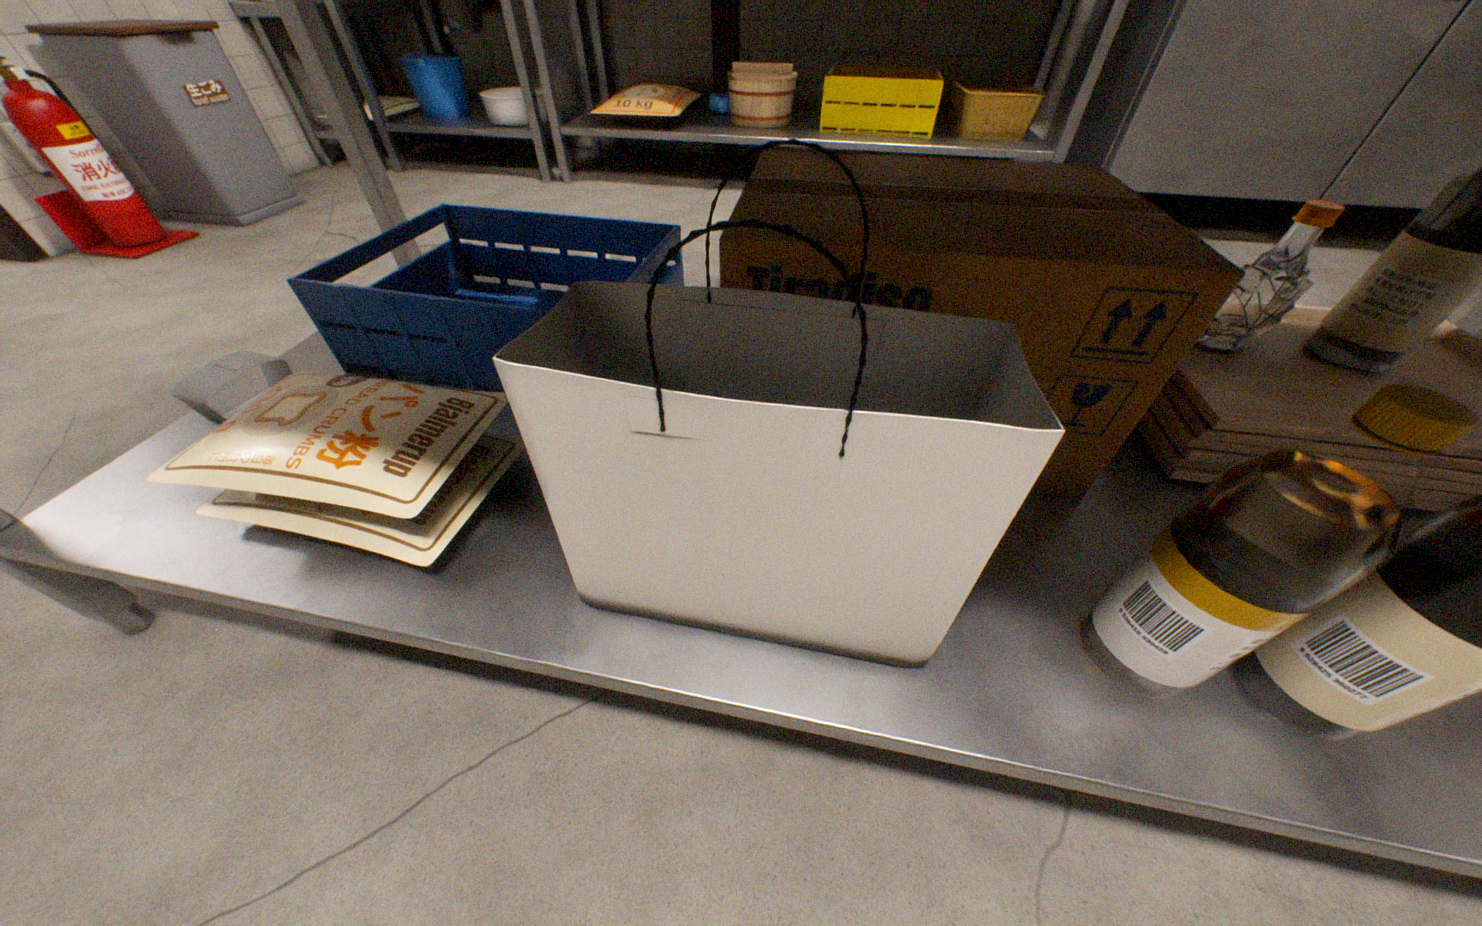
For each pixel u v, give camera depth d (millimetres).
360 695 585
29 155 1412
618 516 351
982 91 1831
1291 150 1425
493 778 524
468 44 2287
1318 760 365
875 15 1949
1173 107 1413
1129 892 461
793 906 453
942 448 252
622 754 541
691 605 411
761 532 329
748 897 457
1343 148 1401
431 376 687
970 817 502
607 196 1930
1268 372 588
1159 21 1384
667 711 573
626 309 370
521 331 593
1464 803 346
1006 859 478
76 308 1263
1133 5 1531
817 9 1971
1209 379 577
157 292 1328
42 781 521
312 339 784
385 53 2379
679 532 350
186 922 444
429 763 534
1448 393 559
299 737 552
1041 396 257
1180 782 355
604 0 2083
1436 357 613
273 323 1212
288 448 449
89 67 1406
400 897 456
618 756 540
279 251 1530
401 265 976
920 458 260
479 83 2386
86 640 632
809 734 556
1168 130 1448
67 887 460
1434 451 241
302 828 493
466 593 461
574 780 523
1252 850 483
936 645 382
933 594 333
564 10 2132
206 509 498
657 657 418
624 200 1896
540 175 2133
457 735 554
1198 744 372
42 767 530
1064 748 370
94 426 932
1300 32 1271
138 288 1345
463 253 889
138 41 1368
